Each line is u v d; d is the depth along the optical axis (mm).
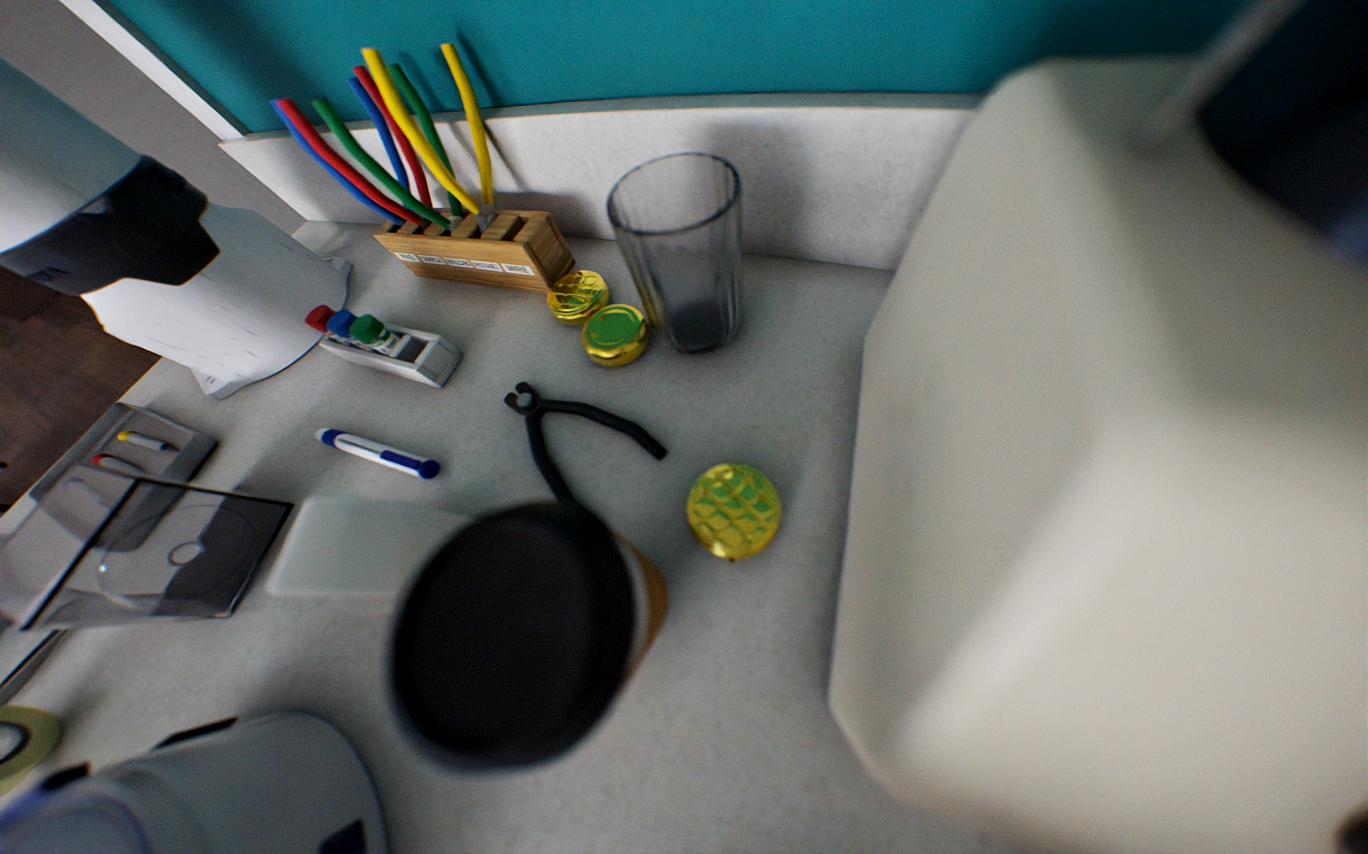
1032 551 51
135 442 277
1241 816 51
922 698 71
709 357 232
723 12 164
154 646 201
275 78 277
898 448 115
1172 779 52
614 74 204
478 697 73
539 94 228
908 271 138
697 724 147
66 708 191
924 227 127
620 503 197
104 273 208
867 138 176
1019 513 54
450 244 263
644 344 235
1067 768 58
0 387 2294
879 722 86
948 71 157
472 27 202
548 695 72
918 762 72
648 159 226
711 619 164
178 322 248
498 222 260
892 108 162
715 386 222
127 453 284
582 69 207
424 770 153
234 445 270
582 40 193
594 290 255
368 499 142
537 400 229
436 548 88
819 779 132
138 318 235
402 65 237
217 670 188
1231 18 115
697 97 197
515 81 225
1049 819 65
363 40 228
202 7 237
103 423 295
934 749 69
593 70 206
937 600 73
